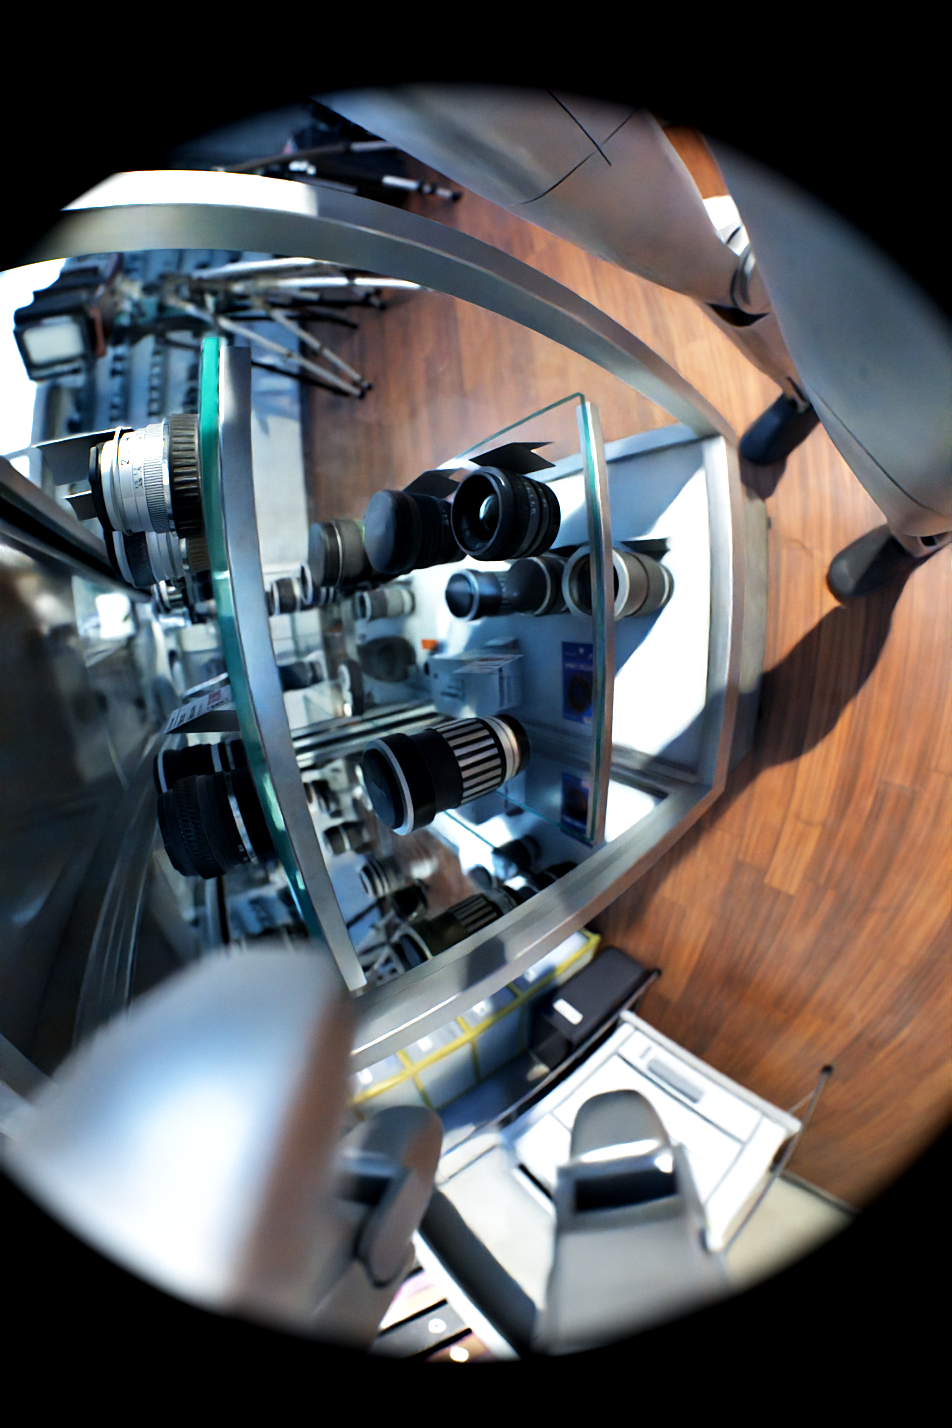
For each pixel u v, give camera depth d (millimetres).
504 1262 328
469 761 286
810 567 396
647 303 408
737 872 593
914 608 282
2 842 167
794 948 493
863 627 352
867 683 363
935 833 285
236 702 131
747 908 579
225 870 198
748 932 578
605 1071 554
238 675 129
